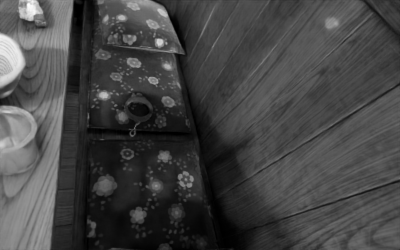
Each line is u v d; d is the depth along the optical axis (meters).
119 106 0.874
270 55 0.644
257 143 0.678
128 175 0.745
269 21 0.653
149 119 0.910
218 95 0.885
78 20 1.718
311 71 0.529
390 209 0.382
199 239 0.726
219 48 0.891
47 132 0.468
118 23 0.978
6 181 0.396
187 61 1.165
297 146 0.552
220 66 0.880
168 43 1.084
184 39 1.211
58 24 0.634
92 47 1.010
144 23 1.039
